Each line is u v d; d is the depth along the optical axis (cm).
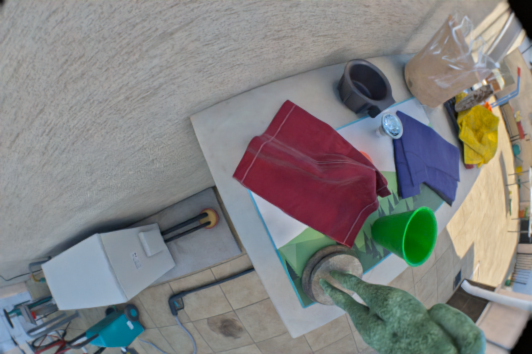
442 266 99.5
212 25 15.1
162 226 103.6
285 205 28.4
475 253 98.0
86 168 25.9
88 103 15.0
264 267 27.6
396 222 20.9
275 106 30.7
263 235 28.2
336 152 29.1
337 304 17.4
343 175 24.1
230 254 101.8
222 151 29.8
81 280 47.6
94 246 49.6
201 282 102.4
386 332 8.6
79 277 47.7
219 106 30.7
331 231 27.3
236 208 28.7
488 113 20.4
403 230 18.3
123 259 59.0
